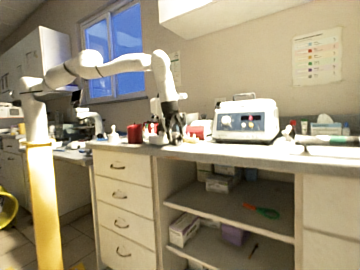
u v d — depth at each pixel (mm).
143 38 1640
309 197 524
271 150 620
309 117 993
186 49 1405
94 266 1290
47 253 975
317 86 980
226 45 1232
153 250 904
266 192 954
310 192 522
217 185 983
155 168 879
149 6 1572
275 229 652
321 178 505
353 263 482
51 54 2151
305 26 987
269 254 835
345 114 914
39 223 949
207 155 649
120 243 1052
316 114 993
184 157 705
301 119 940
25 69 2386
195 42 1358
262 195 922
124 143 958
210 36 1290
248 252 852
